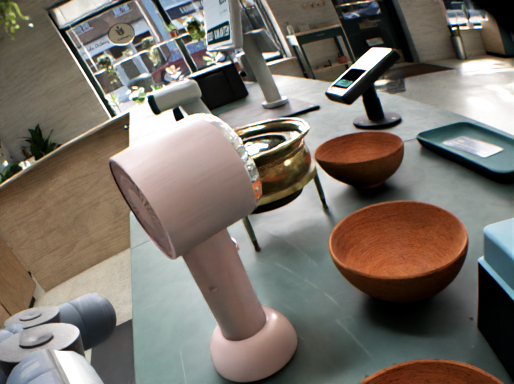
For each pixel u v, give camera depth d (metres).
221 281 0.293
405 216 0.331
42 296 3.108
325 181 0.521
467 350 0.263
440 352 0.274
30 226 2.755
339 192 0.486
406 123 0.574
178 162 0.221
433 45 4.014
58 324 0.087
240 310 0.311
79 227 2.821
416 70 3.960
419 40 3.991
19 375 0.070
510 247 0.189
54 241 2.863
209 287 0.299
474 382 0.199
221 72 1.107
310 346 0.336
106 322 0.139
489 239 0.205
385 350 0.299
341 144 0.491
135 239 0.640
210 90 1.147
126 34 4.030
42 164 2.467
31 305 3.033
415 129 0.544
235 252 0.290
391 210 0.335
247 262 0.458
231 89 1.153
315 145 0.631
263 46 0.793
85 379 0.067
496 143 0.418
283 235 0.466
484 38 3.680
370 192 0.457
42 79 4.250
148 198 0.223
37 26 3.700
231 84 1.139
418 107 0.614
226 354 0.334
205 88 1.140
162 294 0.488
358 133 0.475
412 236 0.334
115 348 2.154
